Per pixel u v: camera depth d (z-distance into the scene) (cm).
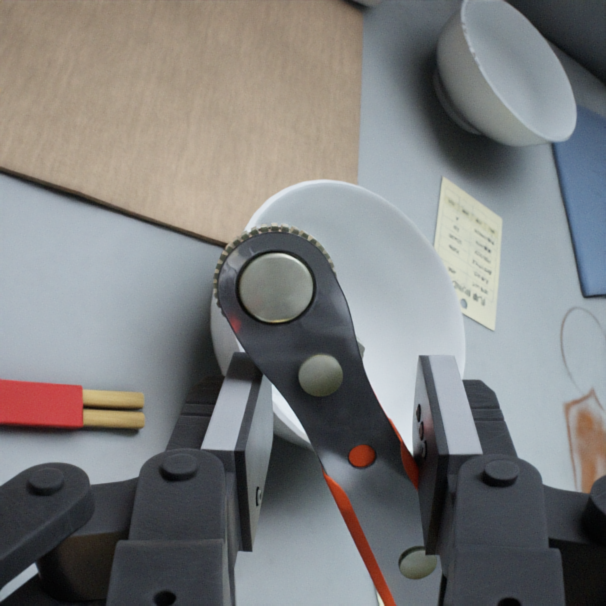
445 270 32.1
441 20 50.5
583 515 8.9
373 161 40.3
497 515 8.4
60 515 8.4
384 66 43.9
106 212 29.1
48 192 27.7
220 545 7.3
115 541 8.9
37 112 27.8
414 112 44.3
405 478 12.5
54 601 9.1
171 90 32.5
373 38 44.2
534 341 45.0
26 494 8.7
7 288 25.5
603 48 64.3
